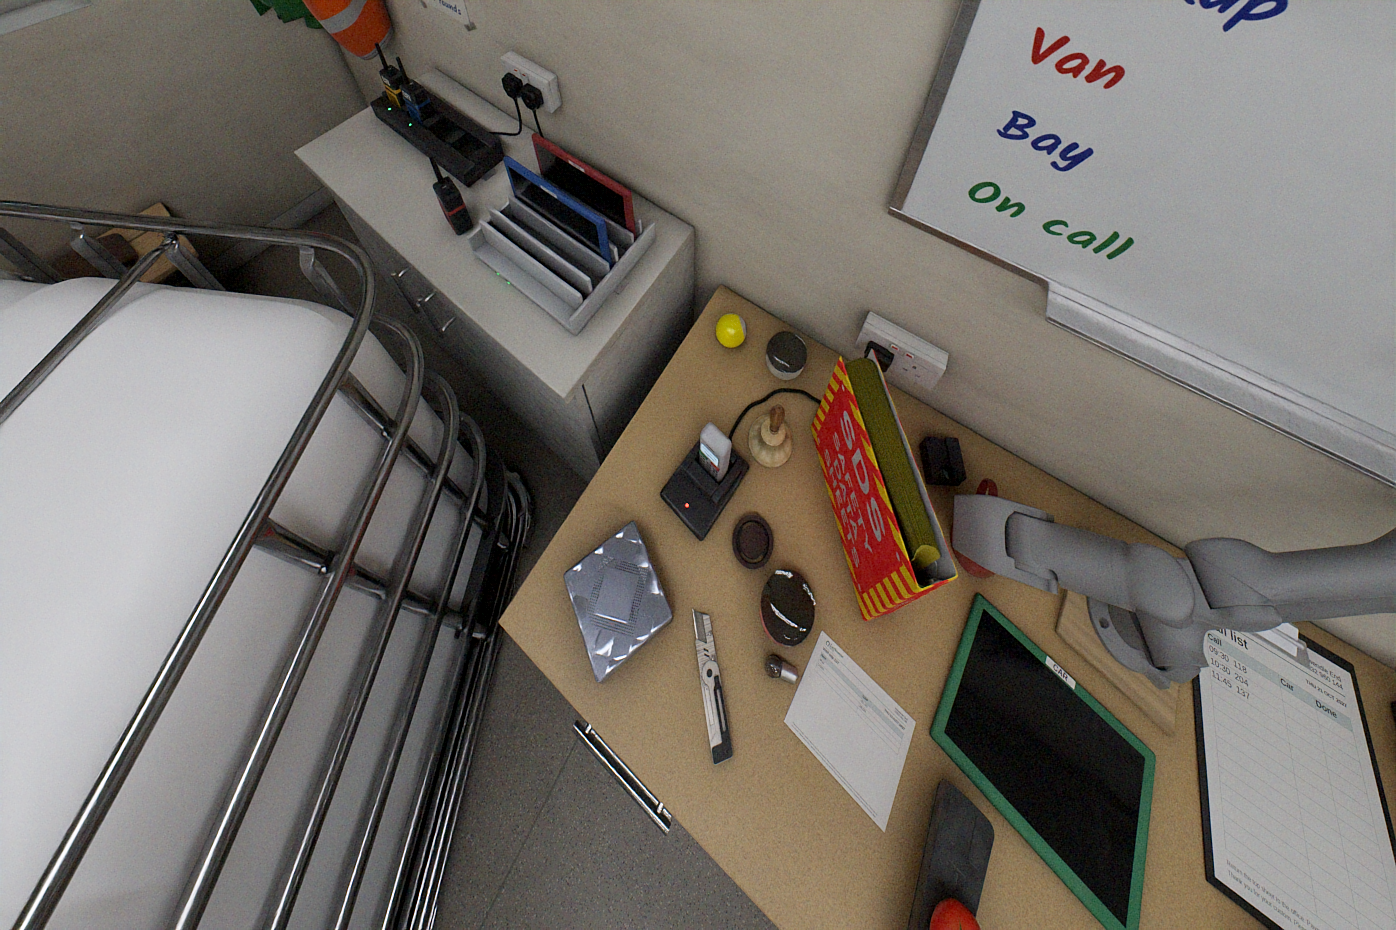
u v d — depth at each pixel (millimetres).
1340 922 492
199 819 416
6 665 376
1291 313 508
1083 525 796
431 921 787
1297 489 611
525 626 674
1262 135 453
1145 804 558
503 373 1117
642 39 883
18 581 415
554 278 878
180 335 605
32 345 573
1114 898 504
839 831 546
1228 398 549
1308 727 611
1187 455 680
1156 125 501
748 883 514
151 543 453
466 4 1164
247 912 461
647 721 610
